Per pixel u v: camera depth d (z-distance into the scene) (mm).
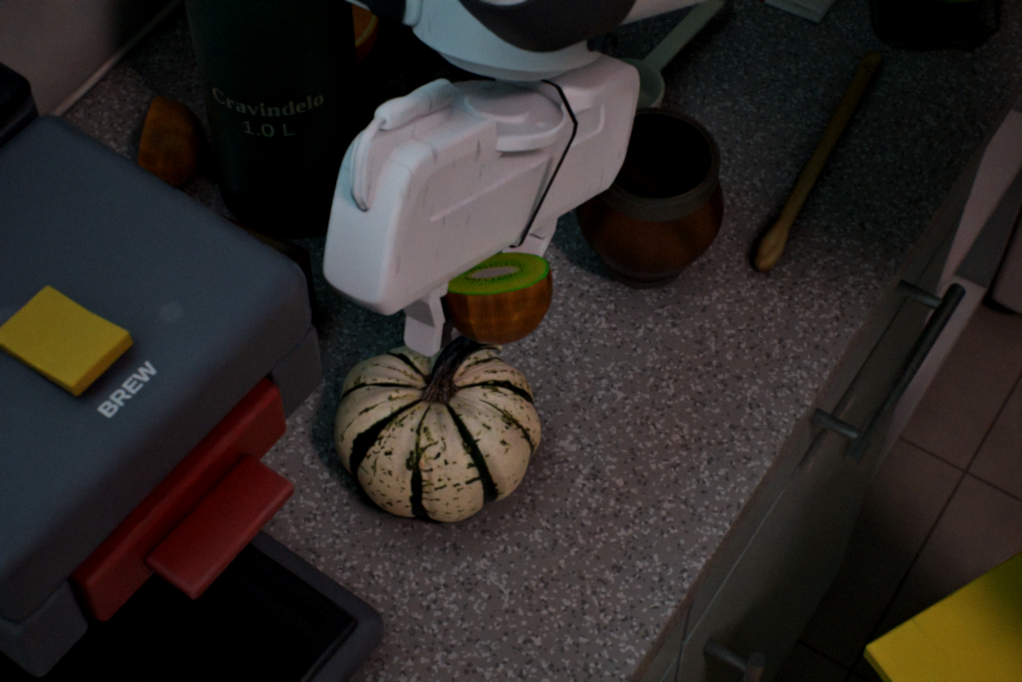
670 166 1034
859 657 1873
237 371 649
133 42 1144
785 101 1123
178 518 659
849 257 1048
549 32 592
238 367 648
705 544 933
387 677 887
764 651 1551
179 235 665
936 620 979
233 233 666
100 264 656
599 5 578
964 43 1155
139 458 619
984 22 1166
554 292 1031
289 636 853
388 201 708
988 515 1976
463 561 926
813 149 1099
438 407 903
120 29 1132
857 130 1109
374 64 1140
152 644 850
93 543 621
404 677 887
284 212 1034
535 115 776
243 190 1028
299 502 947
